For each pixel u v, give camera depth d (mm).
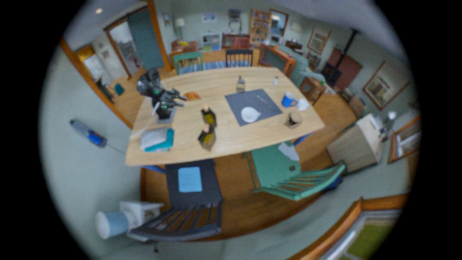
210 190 645
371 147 491
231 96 729
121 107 1744
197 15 2291
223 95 737
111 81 2733
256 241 517
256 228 751
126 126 859
